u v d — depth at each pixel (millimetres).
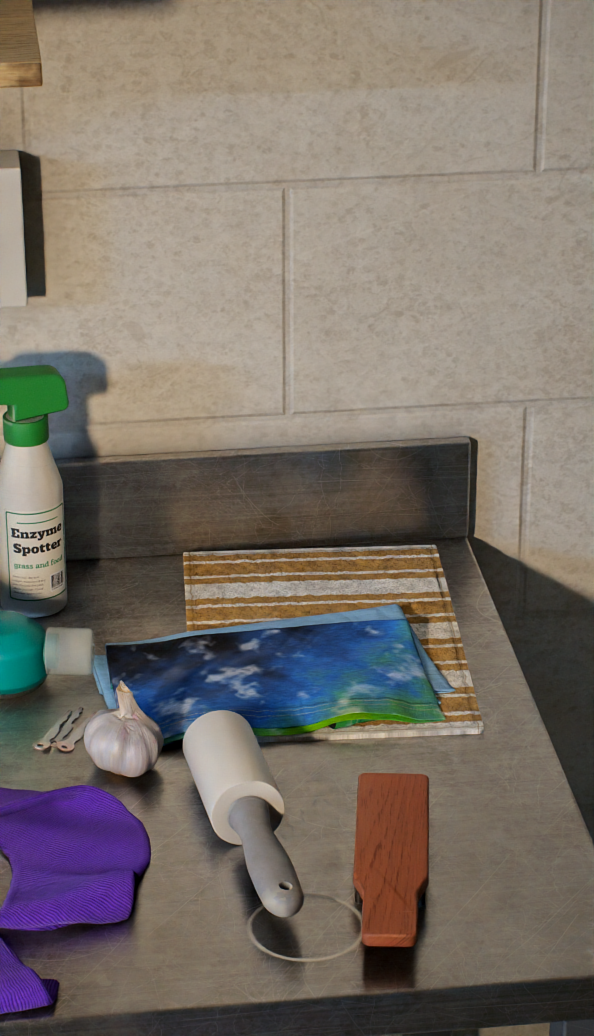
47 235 2180
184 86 2140
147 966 1779
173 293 2216
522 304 2260
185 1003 1743
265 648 2125
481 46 2157
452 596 2238
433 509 2316
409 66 2156
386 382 2276
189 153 2165
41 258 2187
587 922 1823
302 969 1776
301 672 2091
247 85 2146
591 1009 1779
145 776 1988
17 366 2226
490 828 1926
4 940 1805
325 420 2284
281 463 2278
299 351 2253
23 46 1900
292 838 1915
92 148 2152
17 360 2224
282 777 1987
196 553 2298
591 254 2248
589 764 2470
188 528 2294
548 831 1923
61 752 2018
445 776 1988
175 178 2172
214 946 1799
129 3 2105
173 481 2273
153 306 2218
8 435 2145
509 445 2317
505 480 2331
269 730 2033
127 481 2267
